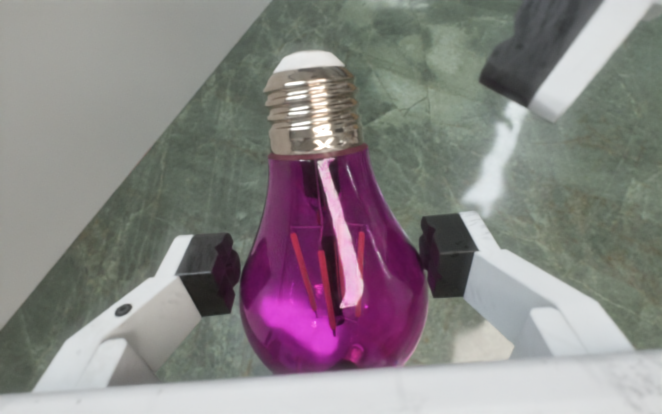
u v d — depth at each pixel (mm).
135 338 74
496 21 597
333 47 619
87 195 502
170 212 512
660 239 410
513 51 52
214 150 552
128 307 73
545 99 51
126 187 542
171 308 81
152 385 52
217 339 424
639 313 380
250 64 627
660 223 418
